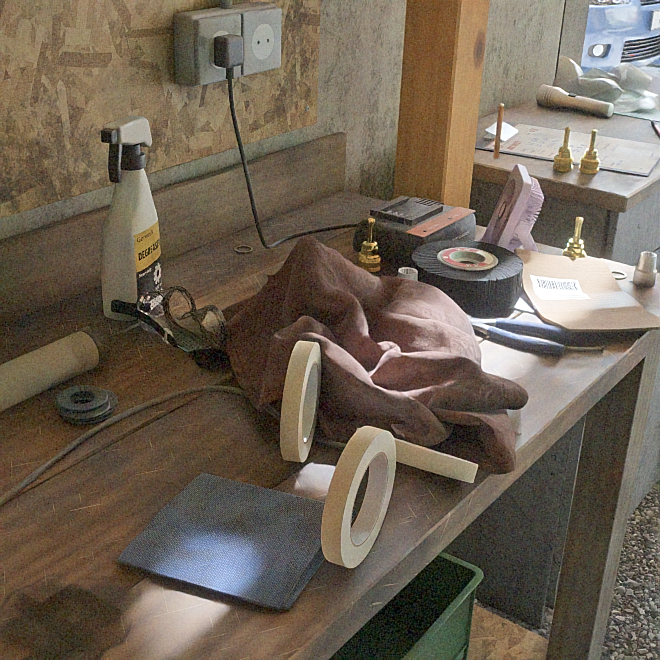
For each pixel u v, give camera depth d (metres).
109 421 1.046
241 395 1.118
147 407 1.085
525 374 1.187
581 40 2.494
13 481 0.953
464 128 1.707
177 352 1.202
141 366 1.167
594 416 1.518
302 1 1.550
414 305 1.170
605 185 1.728
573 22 2.426
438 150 1.690
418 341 1.129
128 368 1.162
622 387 1.475
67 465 0.982
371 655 1.739
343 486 0.798
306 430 1.017
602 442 1.524
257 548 0.866
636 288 1.433
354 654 1.739
